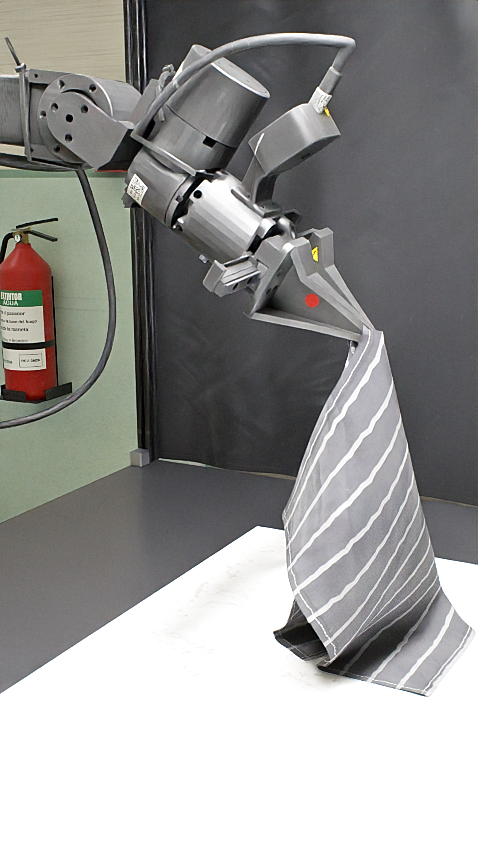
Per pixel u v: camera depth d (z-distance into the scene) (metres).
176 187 0.703
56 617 0.847
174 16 1.163
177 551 0.990
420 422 1.131
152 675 0.748
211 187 0.700
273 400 1.215
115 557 0.976
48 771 0.631
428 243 1.082
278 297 0.709
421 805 0.594
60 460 3.214
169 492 1.169
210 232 0.699
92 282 3.012
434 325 1.098
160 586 0.908
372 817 0.584
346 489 0.692
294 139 0.655
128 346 3.005
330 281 0.705
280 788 0.612
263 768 0.632
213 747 0.655
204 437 1.270
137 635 0.812
